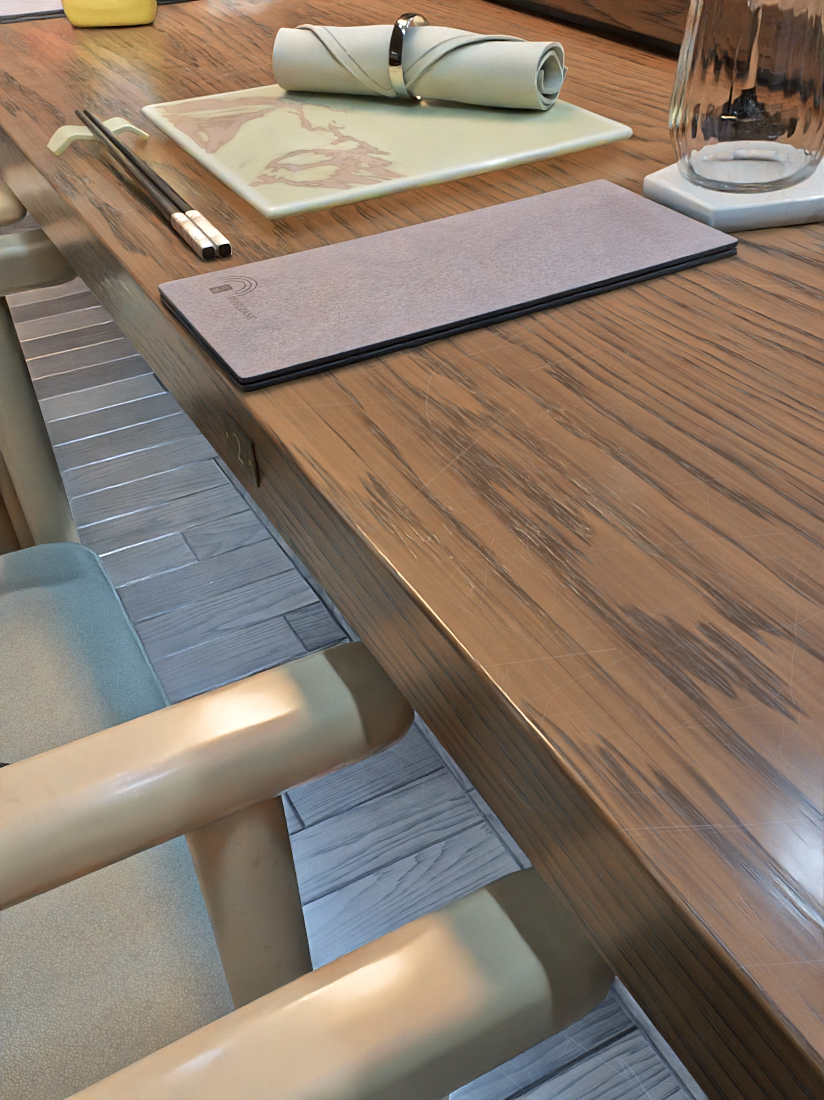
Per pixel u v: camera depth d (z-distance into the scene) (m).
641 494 0.362
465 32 0.664
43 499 0.909
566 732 0.279
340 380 0.436
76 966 0.596
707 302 0.474
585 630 0.309
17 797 0.388
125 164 0.624
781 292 0.478
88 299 2.431
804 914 0.235
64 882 0.390
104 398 2.069
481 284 0.487
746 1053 0.233
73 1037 0.565
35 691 0.766
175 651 1.489
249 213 0.589
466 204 0.584
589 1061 1.017
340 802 1.265
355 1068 0.306
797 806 0.258
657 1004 0.264
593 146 0.621
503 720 0.293
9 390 0.851
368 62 0.676
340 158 0.614
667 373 0.427
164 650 1.491
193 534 1.704
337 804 1.263
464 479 0.374
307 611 1.541
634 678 0.293
